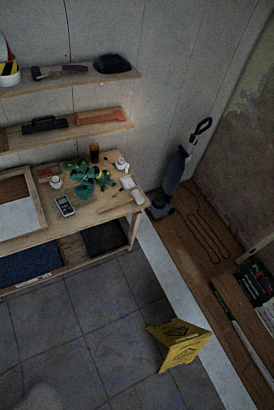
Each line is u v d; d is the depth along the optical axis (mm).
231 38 1452
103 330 1803
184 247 2307
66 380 1560
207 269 2212
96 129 1356
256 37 1541
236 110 1943
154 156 2151
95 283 1995
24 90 957
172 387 1630
